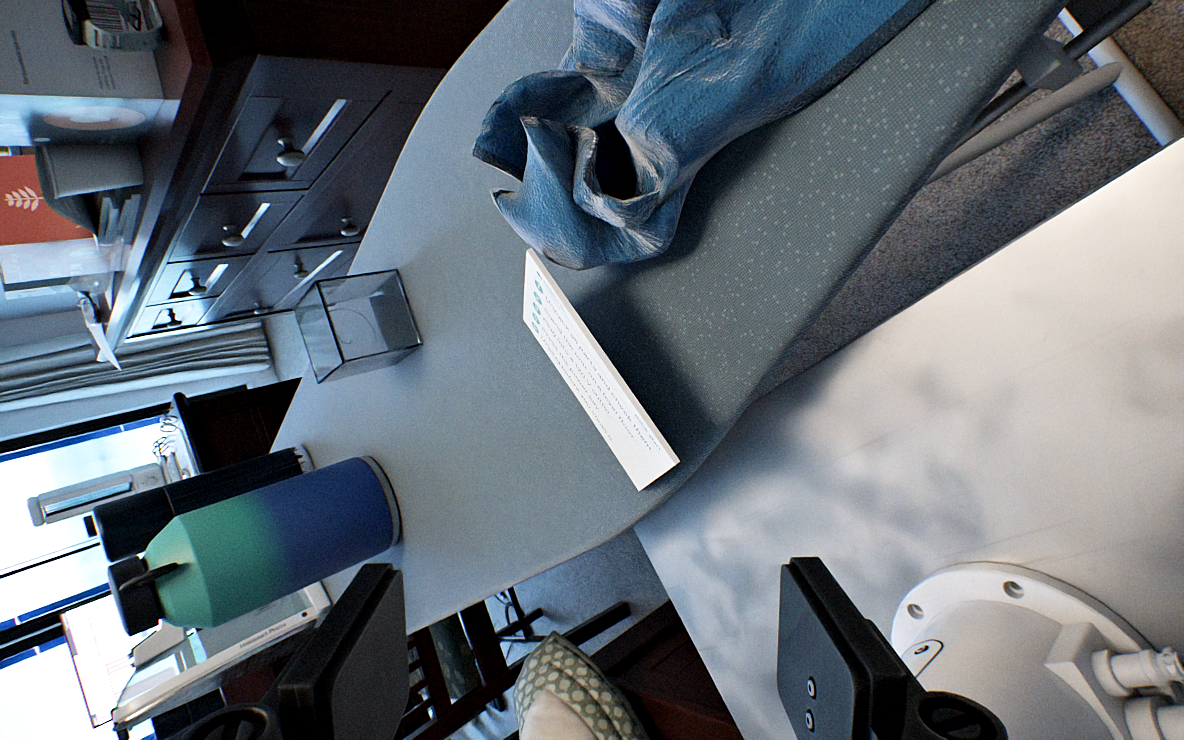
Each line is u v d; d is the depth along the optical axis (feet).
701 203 1.118
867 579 1.255
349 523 2.270
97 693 6.150
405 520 2.386
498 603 7.490
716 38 0.926
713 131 0.945
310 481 2.298
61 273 3.435
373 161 3.363
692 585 1.617
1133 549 0.932
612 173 1.203
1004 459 1.030
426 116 1.687
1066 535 0.990
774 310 1.060
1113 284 0.882
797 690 0.405
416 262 1.897
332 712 0.315
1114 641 0.946
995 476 1.045
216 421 6.100
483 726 8.574
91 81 2.006
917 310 1.076
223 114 2.327
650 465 1.205
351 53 2.255
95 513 2.543
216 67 1.859
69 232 3.140
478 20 2.690
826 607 0.371
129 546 2.568
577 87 1.198
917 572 1.178
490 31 1.425
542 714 3.273
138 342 10.321
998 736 0.283
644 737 3.268
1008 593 1.044
